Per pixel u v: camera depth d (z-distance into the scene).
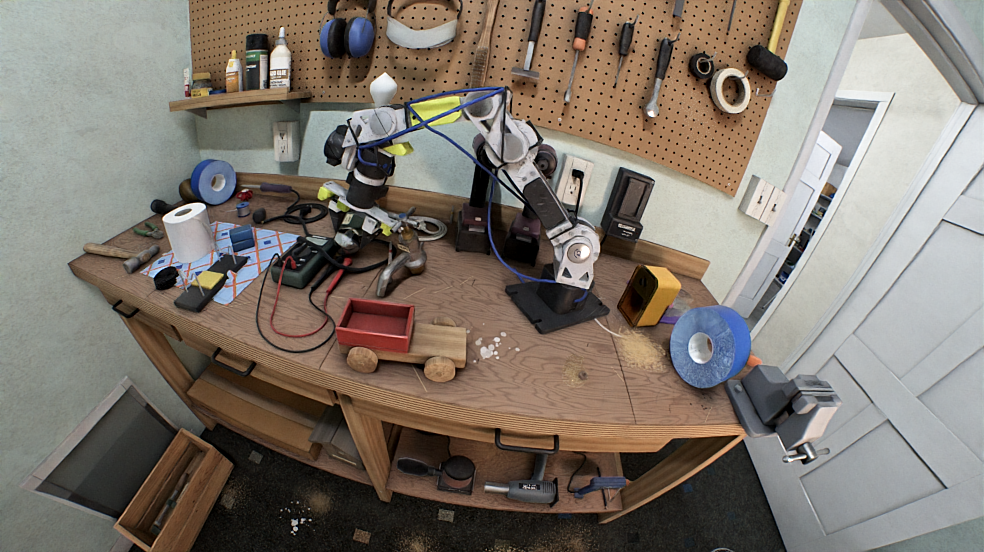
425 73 0.577
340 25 0.463
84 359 0.383
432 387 0.375
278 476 0.850
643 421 0.373
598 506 0.831
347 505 0.851
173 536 0.452
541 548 0.836
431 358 0.370
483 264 0.644
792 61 0.414
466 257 0.656
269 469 0.858
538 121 0.626
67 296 0.337
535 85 0.578
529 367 0.433
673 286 0.503
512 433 0.443
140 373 0.573
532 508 0.815
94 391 0.405
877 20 0.481
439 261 0.624
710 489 1.035
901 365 0.518
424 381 0.381
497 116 0.373
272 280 0.474
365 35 0.476
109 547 0.345
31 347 0.253
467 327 0.480
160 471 0.563
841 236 0.921
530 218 0.681
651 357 0.487
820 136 1.389
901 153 0.568
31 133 0.203
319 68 0.563
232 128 0.664
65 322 0.334
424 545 0.795
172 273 0.391
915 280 0.505
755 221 0.694
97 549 0.311
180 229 0.409
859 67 0.681
